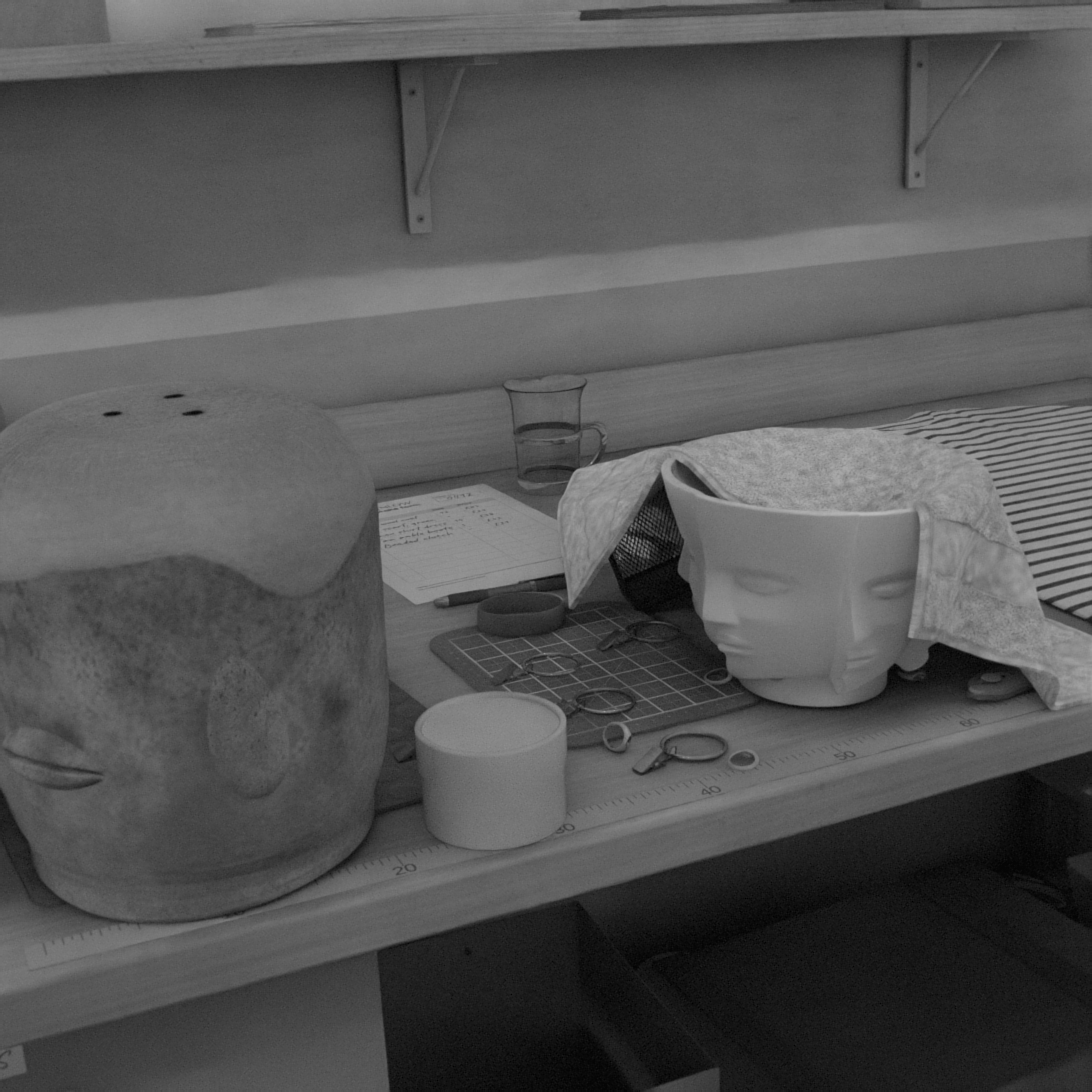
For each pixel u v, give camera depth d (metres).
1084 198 1.961
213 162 1.510
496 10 1.585
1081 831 2.255
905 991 1.629
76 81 1.438
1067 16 1.591
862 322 1.871
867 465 1.138
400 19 1.323
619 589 1.327
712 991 1.643
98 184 1.471
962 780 1.032
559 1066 1.628
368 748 0.880
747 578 1.028
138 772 0.800
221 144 1.508
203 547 0.773
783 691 1.080
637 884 1.957
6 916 0.862
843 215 1.820
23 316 1.475
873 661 1.040
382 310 1.620
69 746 0.801
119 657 0.780
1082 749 1.072
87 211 1.473
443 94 1.586
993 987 1.628
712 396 1.786
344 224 1.579
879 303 1.874
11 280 1.462
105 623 0.775
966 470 1.060
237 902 0.848
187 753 0.799
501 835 0.906
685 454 1.117
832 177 1.800
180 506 0.772
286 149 1.535
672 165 1.712
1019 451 1.652
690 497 1.033
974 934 1.724
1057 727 1.056
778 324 1.823
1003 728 1.038
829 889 2.093
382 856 0.911
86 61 1.218
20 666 0.797
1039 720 1.048
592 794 0.974
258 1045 0.899
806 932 1.745
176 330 1.538
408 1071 1.558
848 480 1.131
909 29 1.518
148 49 1.235
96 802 0.808
